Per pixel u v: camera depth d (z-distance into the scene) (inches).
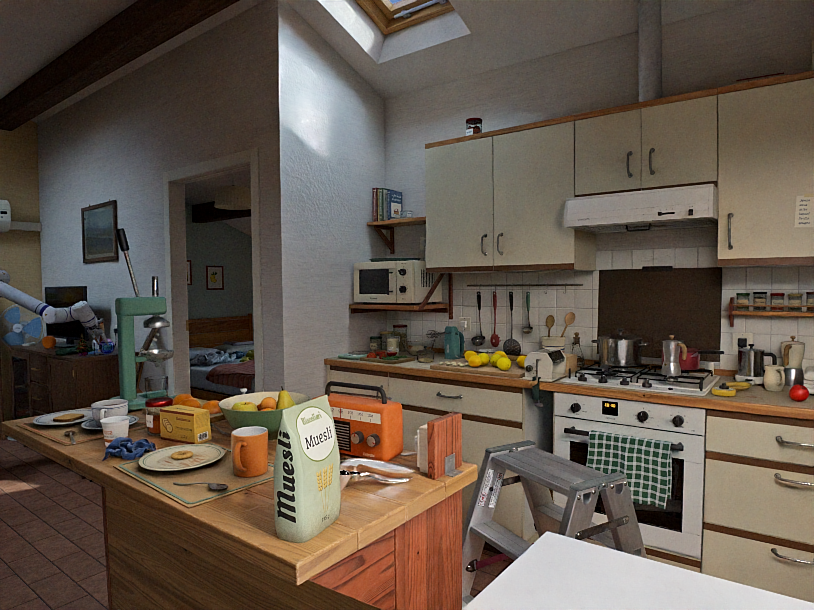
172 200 141.62
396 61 125.58
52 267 192.91
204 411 56.49
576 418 91.25
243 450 45.04
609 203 89.73
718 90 83.53
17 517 119.34
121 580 70.94
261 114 116.92
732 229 83.31
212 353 226.70
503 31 109.83
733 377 94.06
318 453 35.27
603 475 63.17
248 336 274.48
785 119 78.34
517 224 105.62
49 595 88.71
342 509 39.16
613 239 107.11
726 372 95.40
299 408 35.24
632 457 82.07
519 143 104.59
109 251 163.01
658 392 82.51
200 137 131.51
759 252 81.23
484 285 123.29
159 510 41.14
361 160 134.31
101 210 165.36
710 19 94.73
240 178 208.84
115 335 161.70
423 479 45.08
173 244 142.13
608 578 41.51
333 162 126.46
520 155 104.58
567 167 99.02
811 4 85.56
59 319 137.63
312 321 122.08
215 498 40.95
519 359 102.84
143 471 46.85
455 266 114.70
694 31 96.42
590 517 58.62
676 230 99.98
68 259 183.65
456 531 48.19
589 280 110.18
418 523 43.40
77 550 104.52
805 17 86.17
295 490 33.72
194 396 207.61
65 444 54.86
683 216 82.57
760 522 74.14
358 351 129.66
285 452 33.85
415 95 134.90
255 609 52.67
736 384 85.71
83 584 92.33
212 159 128.00
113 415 59.94
